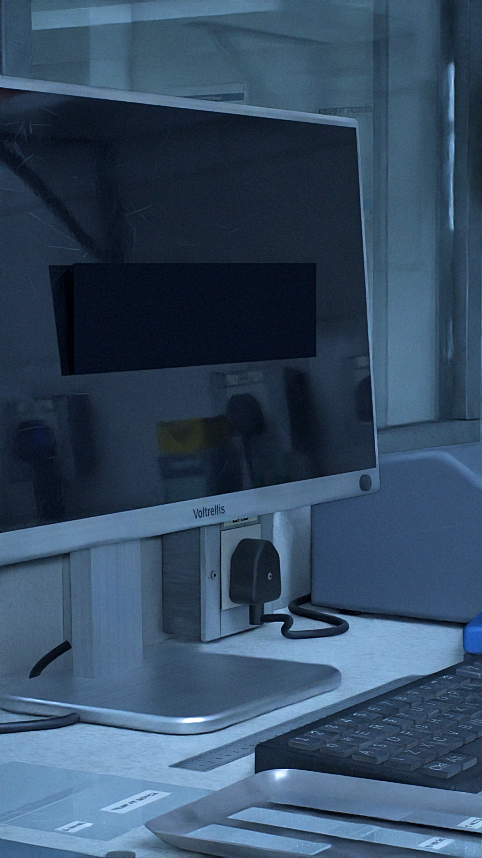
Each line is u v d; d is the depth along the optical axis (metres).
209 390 1.420
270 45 1.884
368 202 2.052
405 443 2.091
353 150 1.602
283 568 1.818
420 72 2.124
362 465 1.599
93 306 1.296
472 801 1.121
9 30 1.529
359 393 1.599
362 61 2.030
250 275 1.452
